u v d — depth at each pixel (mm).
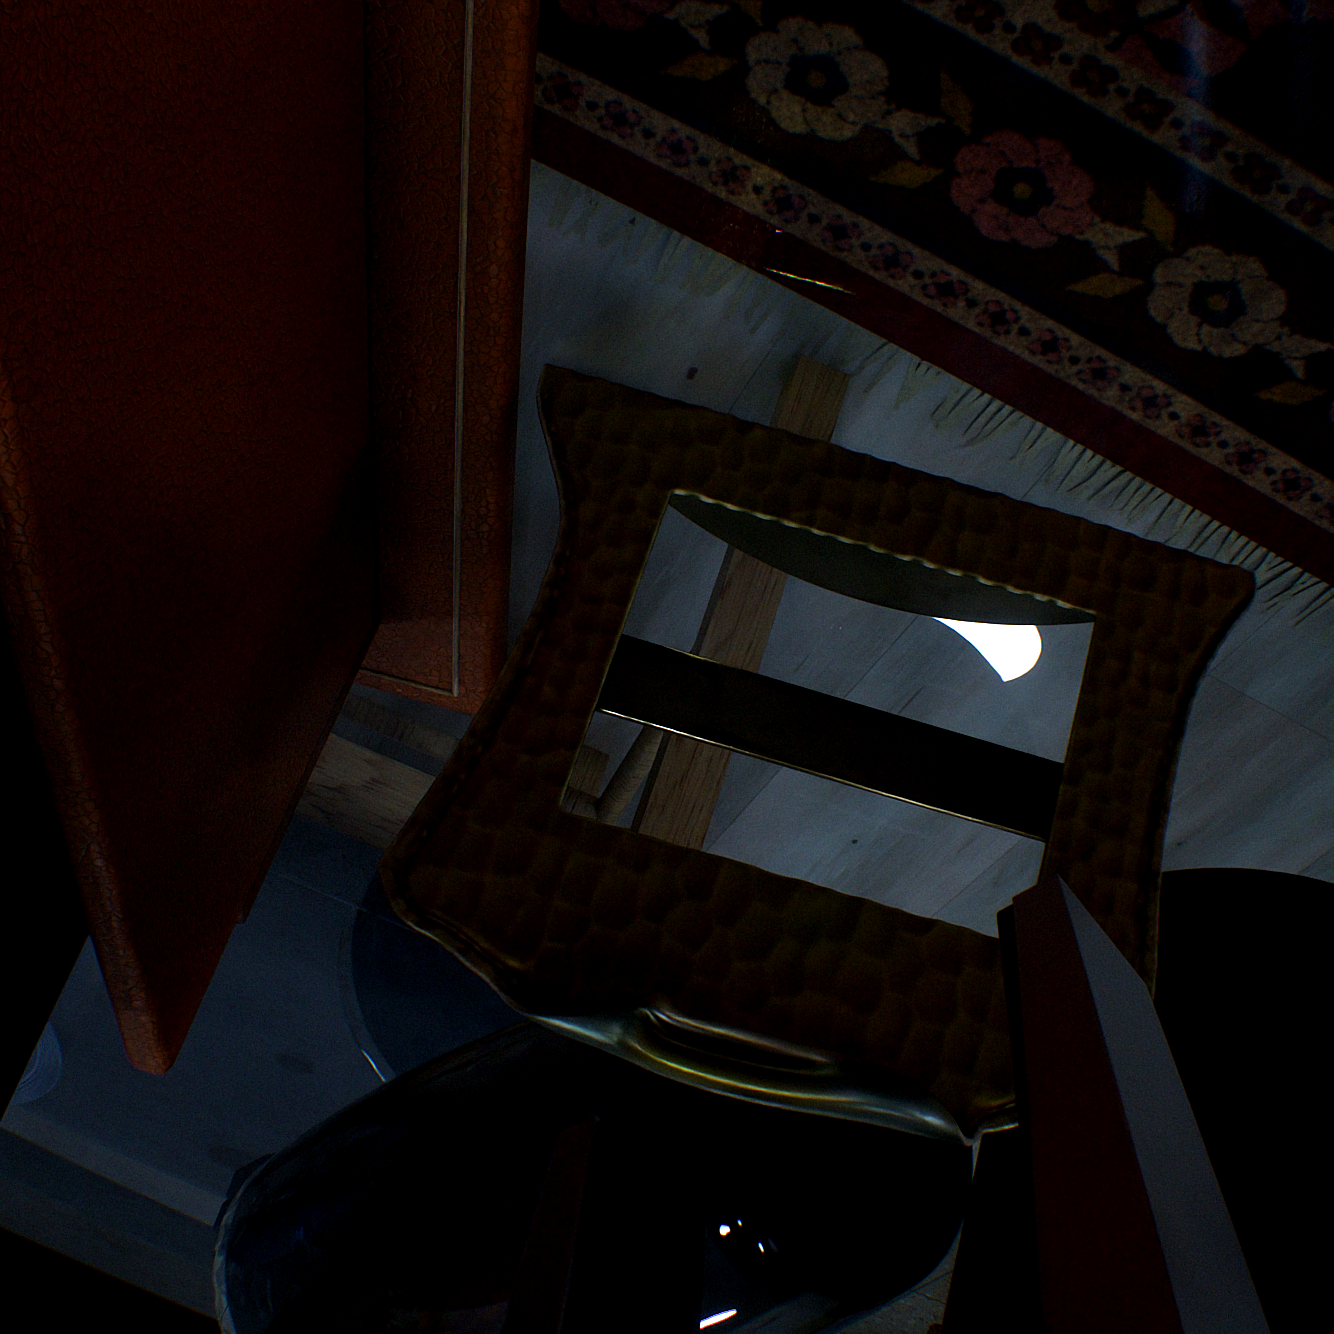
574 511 232
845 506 237
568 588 226
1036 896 163
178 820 211
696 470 237
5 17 125
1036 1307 249
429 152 214
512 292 229
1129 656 229
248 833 239
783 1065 193
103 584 173
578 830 209
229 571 207
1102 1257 125
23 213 137
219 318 184
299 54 184
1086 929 160
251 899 248
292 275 201
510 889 205
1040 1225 132
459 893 204
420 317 233
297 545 229
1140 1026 157
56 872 215
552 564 227
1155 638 231
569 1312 161
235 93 171
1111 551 238
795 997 201
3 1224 1448
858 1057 194
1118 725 224
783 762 220
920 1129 192
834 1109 192
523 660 220
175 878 215
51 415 152
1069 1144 136
